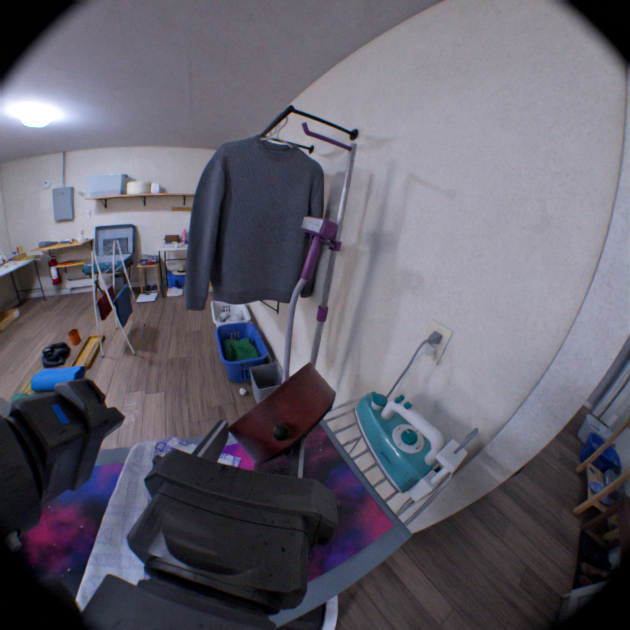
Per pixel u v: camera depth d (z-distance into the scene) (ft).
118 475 0.720
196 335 6.764
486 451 1.232
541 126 0.678
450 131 1.290
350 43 1.721
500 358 1.252
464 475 1.368
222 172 1.944
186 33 1.265
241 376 5.243
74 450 0.244
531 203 0.926
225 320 7.268
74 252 6.293
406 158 1.756
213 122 5.016
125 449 0.888
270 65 2.397
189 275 2.329
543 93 0.554
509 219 1.093
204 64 2.125
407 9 0.916
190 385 4.794
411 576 1.689
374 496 1.036
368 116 2.042
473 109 1.046
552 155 0.696
